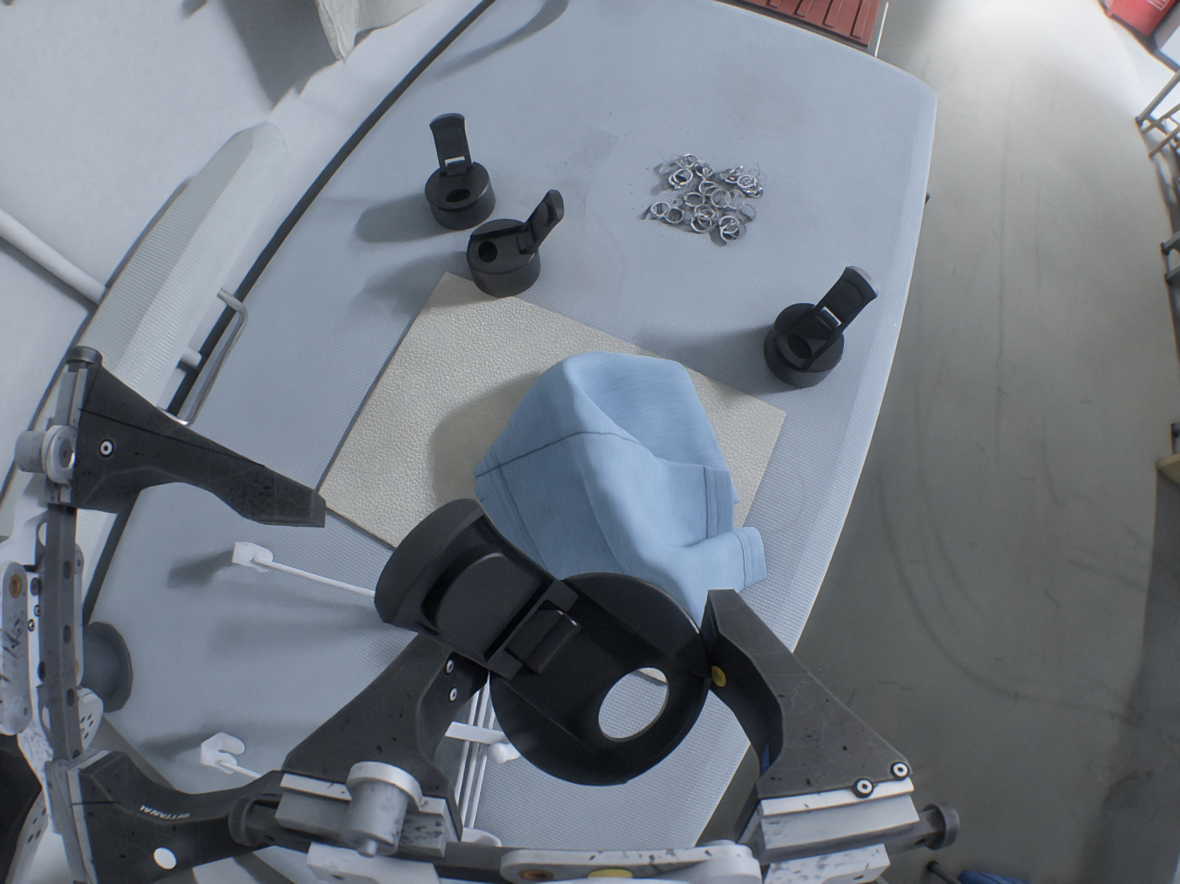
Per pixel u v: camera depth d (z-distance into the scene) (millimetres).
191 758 428
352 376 524
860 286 439
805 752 120
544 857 88
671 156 576
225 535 488
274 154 418
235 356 541
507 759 384
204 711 441
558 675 168
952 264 1519
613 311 526
